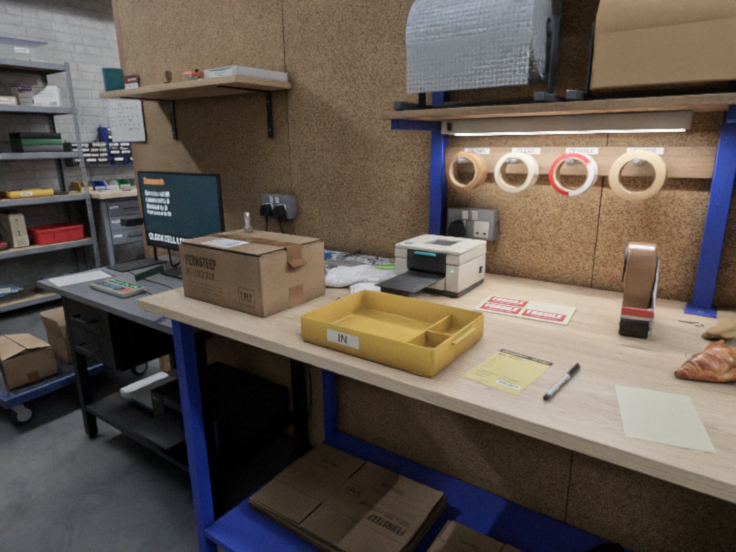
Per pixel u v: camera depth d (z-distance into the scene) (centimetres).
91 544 162.6
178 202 198.5
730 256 112.5
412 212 159.0
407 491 154.0
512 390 77.7
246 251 110.5
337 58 162.8
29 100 388.4
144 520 172.8
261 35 179.8
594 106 95.0
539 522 147.5
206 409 161.7
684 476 59.0
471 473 167.9
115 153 459.3
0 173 393.1
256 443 189.1
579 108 96.6
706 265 111.1
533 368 85.2
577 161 117.6
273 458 206.1
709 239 109.7
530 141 132.7
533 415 70.6
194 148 216.4
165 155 229.9
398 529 138.9
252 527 146.7
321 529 139.2
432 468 177.4
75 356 210.5
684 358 88.6
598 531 145.7
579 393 76.7
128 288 182.4
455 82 117.5
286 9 170.6
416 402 175.1
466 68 108.5
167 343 207.3
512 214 140.0
